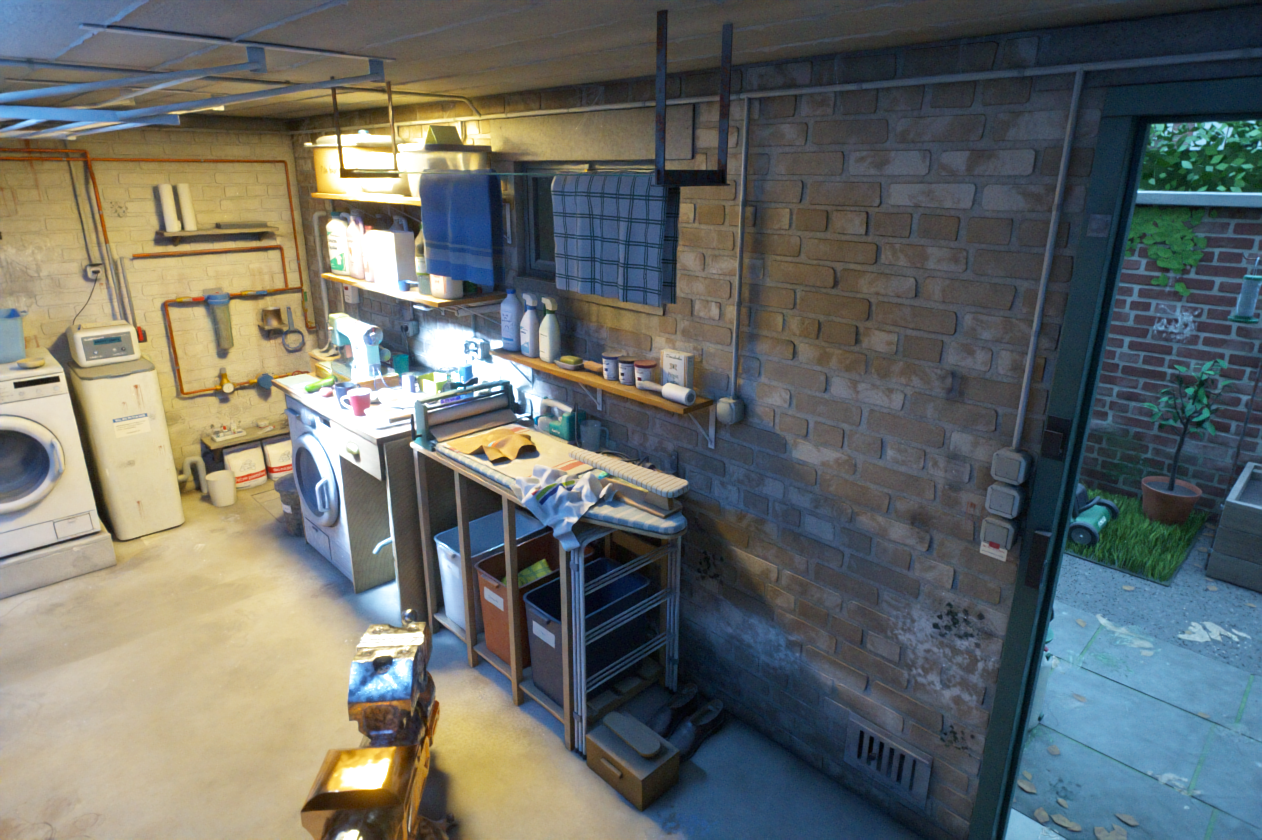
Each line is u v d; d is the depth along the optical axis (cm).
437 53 184.0
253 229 419.1
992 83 159.9
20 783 231.9
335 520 337.6
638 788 220.5
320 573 353.0
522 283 299.2
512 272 303.3
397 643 212.7
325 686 275.9
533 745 247.9
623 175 152.7
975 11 134.5
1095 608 326.7
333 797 173.5
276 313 443.1
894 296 186.4
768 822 218.8
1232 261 376.0
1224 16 130.4
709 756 243.5
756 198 209.9
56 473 336.7
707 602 259.5
